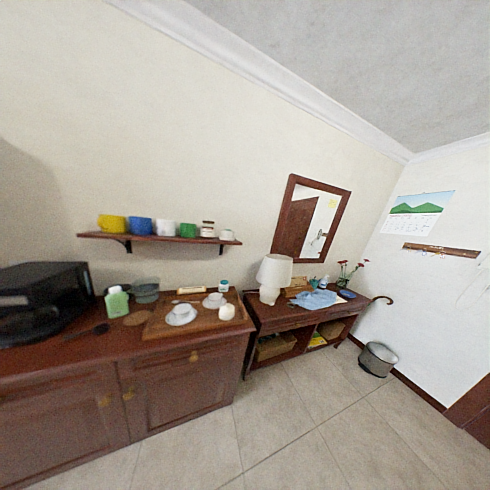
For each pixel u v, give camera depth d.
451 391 0.884
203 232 0.677
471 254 0.841
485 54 0.480
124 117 0.522
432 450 0.743
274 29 0.478
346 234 1.210
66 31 0.419
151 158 0.590
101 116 0.502
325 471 0.639
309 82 0.635
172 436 0.690
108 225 0.546
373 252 1.322
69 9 0.408
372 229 1.314
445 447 0.759
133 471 0.585
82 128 0.497
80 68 0.451
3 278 0.387
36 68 0.424
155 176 0.616
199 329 0.546
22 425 0.410
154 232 0.695
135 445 0.651
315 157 0.847
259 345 1.107
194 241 0.620
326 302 0.955
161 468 0.600
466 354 0.844
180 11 0.452
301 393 0.933
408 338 1.074
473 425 0.810
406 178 1.139
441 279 0.946
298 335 1.151
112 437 0.557
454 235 0.909
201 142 0.629
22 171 0.485
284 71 0.597
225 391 0.725
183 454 0.641
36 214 0.534
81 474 0.566
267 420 0.785
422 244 1.027
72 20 0.416
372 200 1.166
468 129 0.788
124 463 0.601
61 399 0.421
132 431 0.586
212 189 0.714
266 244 0.956
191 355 0.551
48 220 0.551
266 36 0.498
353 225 1.198
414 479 0.645
